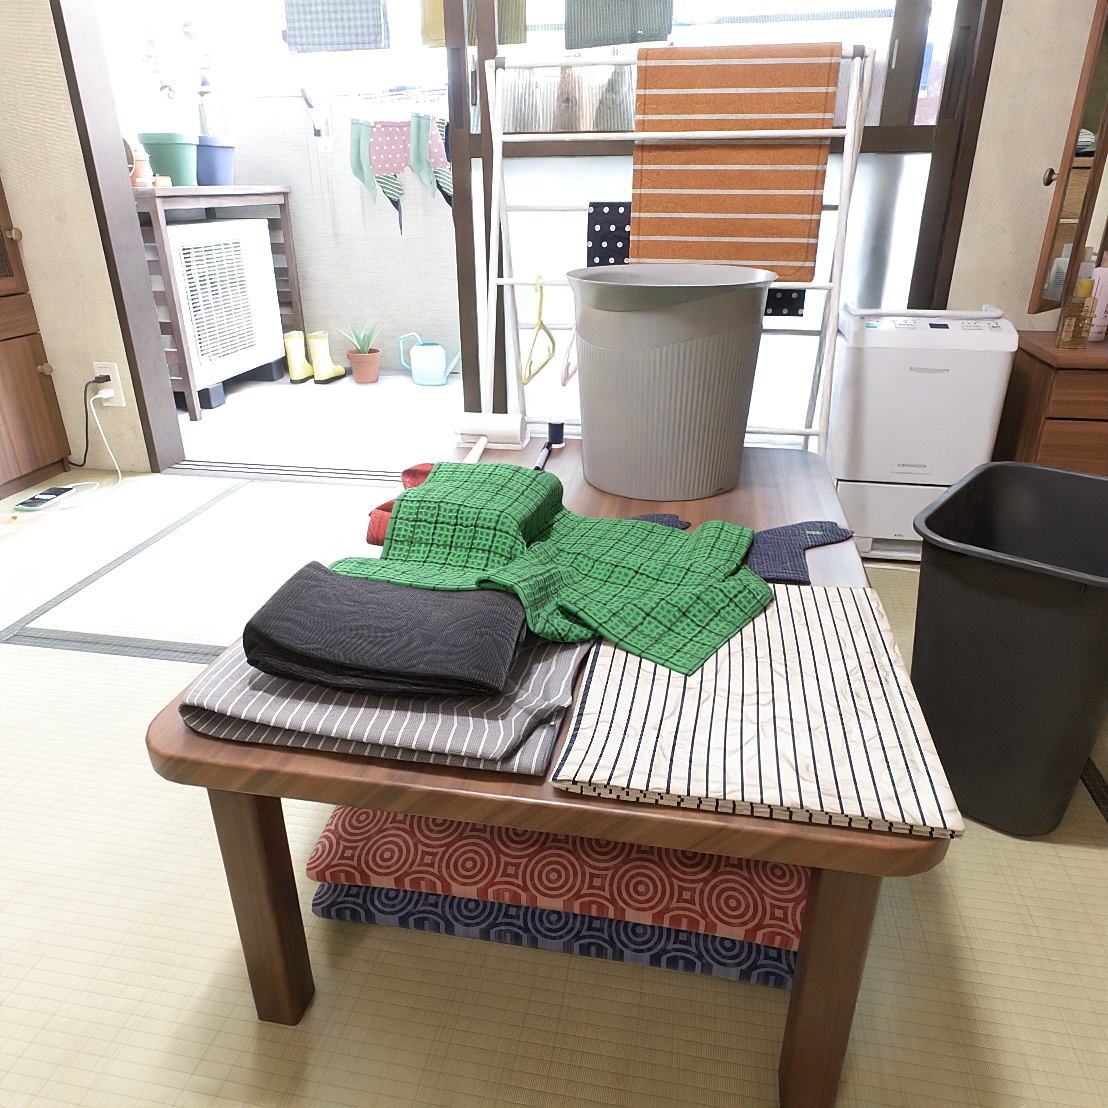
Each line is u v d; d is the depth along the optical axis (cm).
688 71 141.9
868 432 164.8
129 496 217.1
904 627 151.0
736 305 102.1
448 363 357.9
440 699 66.2
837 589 85.8
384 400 310.9
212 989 84.1
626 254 162.9
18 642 148.1
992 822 103.2
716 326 102.1
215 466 238.2
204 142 310.2
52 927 91.2
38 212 209.5
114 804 109.3
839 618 80.0
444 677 63.7
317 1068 76.5
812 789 57.4
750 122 143.5
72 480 229.1
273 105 328.0
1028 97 161.9
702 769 59.6
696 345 102.6
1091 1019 80.5
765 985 83.0
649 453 109.6
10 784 113.0
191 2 323.9
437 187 322.2
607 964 86.5
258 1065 76.8
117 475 232.8
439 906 88.9
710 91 142.7
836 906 61.7
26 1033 79.9
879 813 55.0
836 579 90.2
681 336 101.9
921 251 178.2
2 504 212.2
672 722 64.9
